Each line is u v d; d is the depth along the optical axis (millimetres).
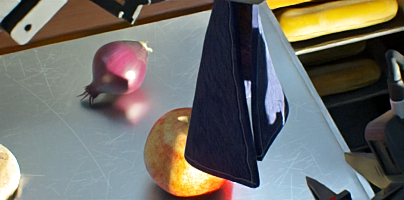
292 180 777
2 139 821
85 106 853
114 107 851
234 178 562
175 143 714
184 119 717
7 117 843
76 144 815
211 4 1000
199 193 730
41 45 962
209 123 565
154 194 768
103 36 933
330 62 1472
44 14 243
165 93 865
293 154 801
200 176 713
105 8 286
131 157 801
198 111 578
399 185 523
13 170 773
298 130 824
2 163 771
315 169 787
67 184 778
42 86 875
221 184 736
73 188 775
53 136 823
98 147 811
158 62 900
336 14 1252
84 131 827
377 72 1404
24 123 837
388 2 1272
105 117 841
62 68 895
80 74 888
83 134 824
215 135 563
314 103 852
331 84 1381
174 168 711
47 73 890
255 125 525
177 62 899
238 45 498
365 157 599
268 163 793
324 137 816
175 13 992
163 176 721
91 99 860
